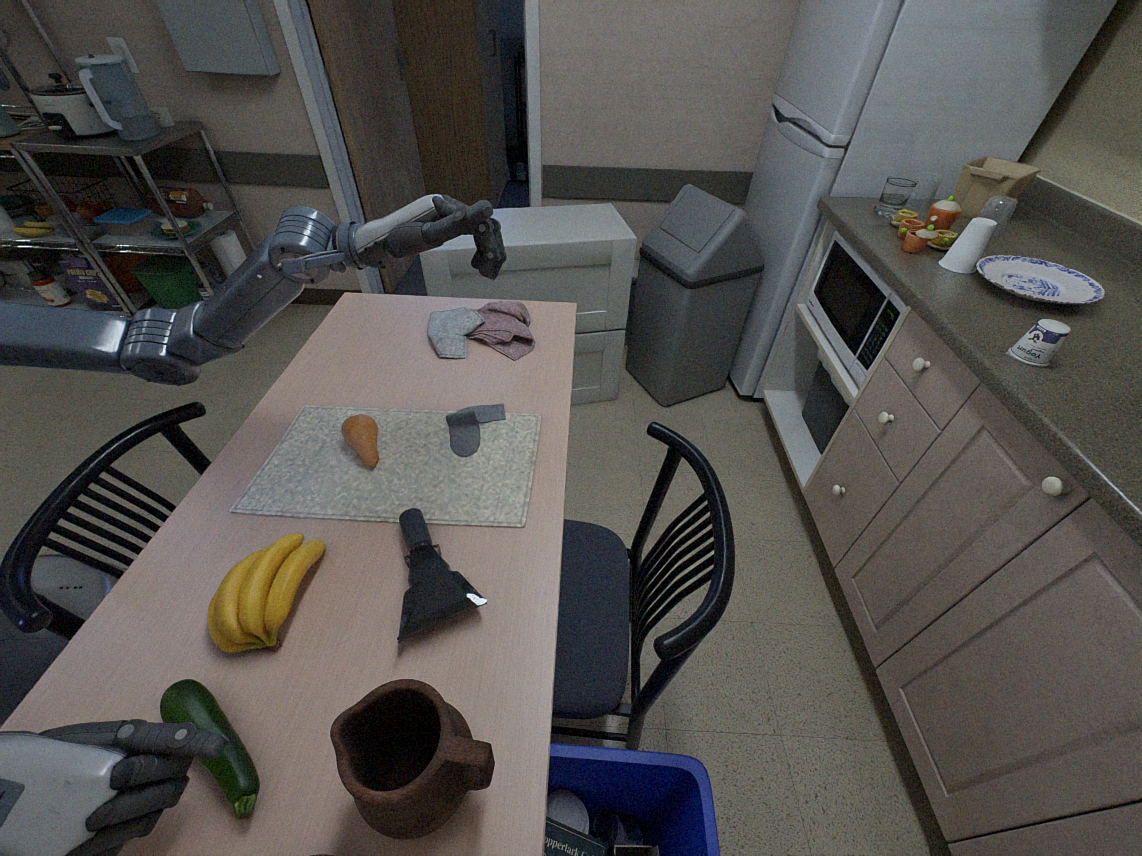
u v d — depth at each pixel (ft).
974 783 3.186
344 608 2.471
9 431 6.628
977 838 3.139
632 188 7.572
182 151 7.453
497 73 11.837
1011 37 4.389
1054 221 4.786
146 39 6.574
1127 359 3.119
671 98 6.793
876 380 4.313
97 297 7.704
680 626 2.233
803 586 5.234
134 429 3.054
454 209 2.109
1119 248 4.216
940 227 4.465
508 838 1.842
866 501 4.386
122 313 7.853
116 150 6.104
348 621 2.423
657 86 6.704
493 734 2.084
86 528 2.778
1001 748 2.986
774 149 6.218
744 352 7.108
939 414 3.565
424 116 10.578
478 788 1.762
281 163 7.510
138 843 1.817
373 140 8.420
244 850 1.806
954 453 3.413
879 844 3.717
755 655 4.695
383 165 8.858
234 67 6.459
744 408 7.341
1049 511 2.737
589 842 2.824
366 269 8.720
